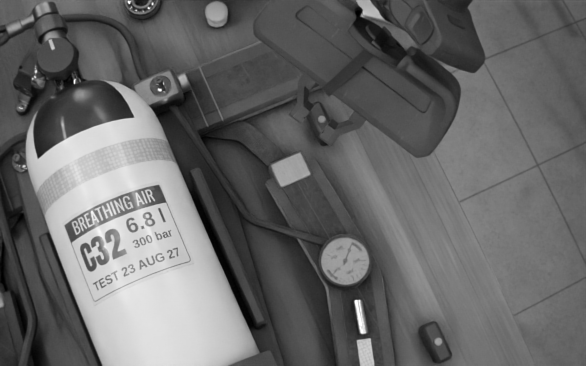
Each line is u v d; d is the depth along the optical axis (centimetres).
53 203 81.0
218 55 104.1
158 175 82.2
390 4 66.1
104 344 78.3
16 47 103.4
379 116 73.2
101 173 79.6
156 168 82.4
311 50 72.4
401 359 95.4
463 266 98.5
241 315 82.9
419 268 98.3
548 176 194.1
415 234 99.3
